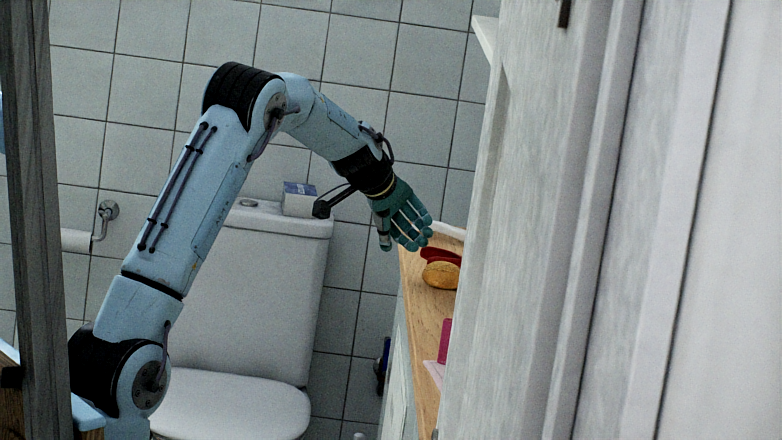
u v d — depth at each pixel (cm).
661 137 101.4
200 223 289.7
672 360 101.5
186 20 458.9
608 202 114.0
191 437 408.1
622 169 112.0
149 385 284.3
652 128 104.3
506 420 135.9
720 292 101.1
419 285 345.3
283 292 454.0
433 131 465.5
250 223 450.0
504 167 192.2
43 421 264.3
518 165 175.5
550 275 124.4
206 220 290.1
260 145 296.9
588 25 121.3
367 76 462.5
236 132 293.2
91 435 268.5
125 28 459.0
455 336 207.6
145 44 459.9
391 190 338.1
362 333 475.1
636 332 101.1
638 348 101.1
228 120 293.2
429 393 286.7
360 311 474.0
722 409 102.4
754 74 98.7
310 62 461.6
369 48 461.2
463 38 461.2
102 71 460.9
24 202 255.0
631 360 101.5
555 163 127.2
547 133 135.8
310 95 307.6
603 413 107.5
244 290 453.7
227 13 458.8
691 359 101.2
